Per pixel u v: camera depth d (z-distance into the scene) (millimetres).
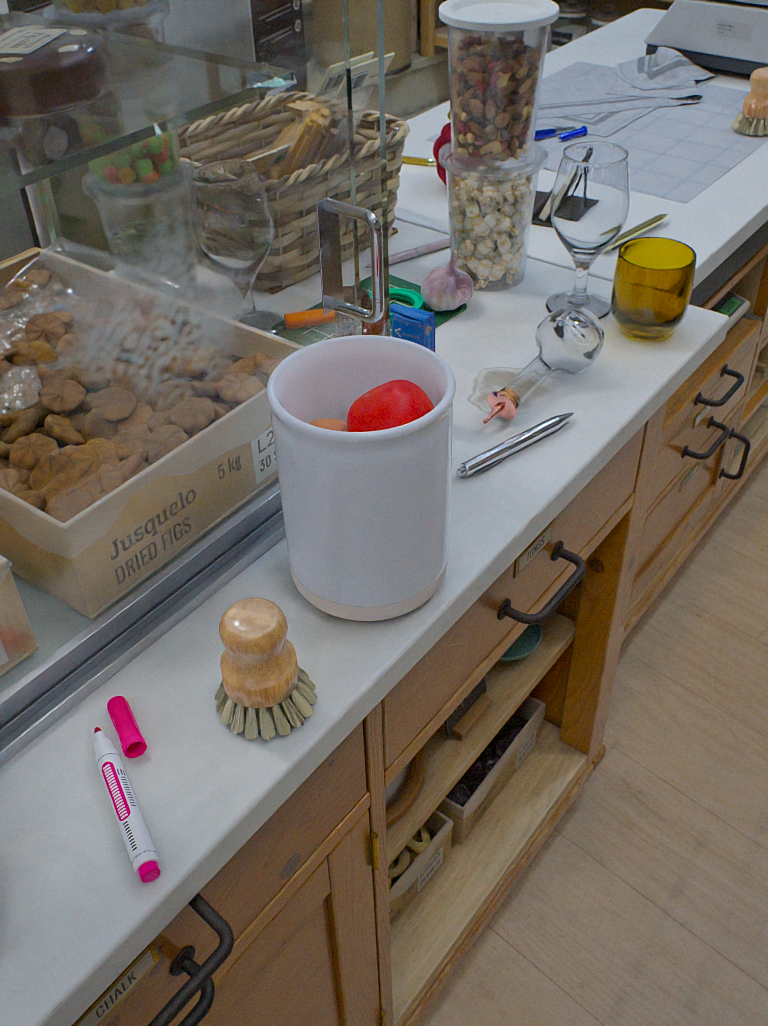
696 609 1884
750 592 1916
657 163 1400
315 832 777
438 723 902
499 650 961
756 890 1446
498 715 1218
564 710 1424
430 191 1343
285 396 675
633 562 1241
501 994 1340
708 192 1321
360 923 934
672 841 1510
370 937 971
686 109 1570
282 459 659
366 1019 1060
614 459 1029
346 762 774
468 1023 1312
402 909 1259
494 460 866
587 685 1363
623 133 1496
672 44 1711
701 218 1258
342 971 944
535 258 1186
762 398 1891
